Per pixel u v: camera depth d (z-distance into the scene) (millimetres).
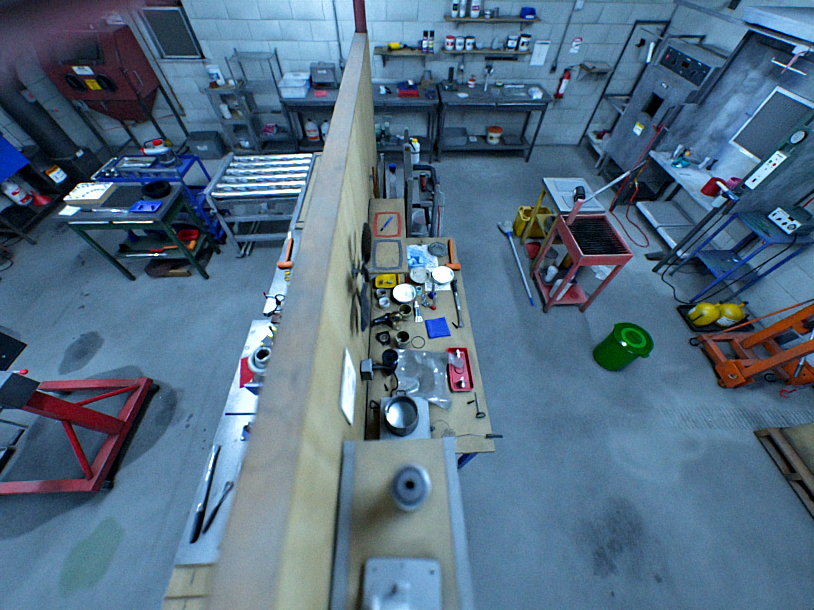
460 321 1881
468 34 3974
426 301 1976
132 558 1876
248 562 441
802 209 2495
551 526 2007
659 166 3736
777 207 2599
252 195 2899
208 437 2303
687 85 3146
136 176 2884
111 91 3771
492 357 2750
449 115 4769
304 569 542
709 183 2876
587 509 2067
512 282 3301
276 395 590
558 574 1863
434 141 5090
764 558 1925
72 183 4080
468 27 3917
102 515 2003
